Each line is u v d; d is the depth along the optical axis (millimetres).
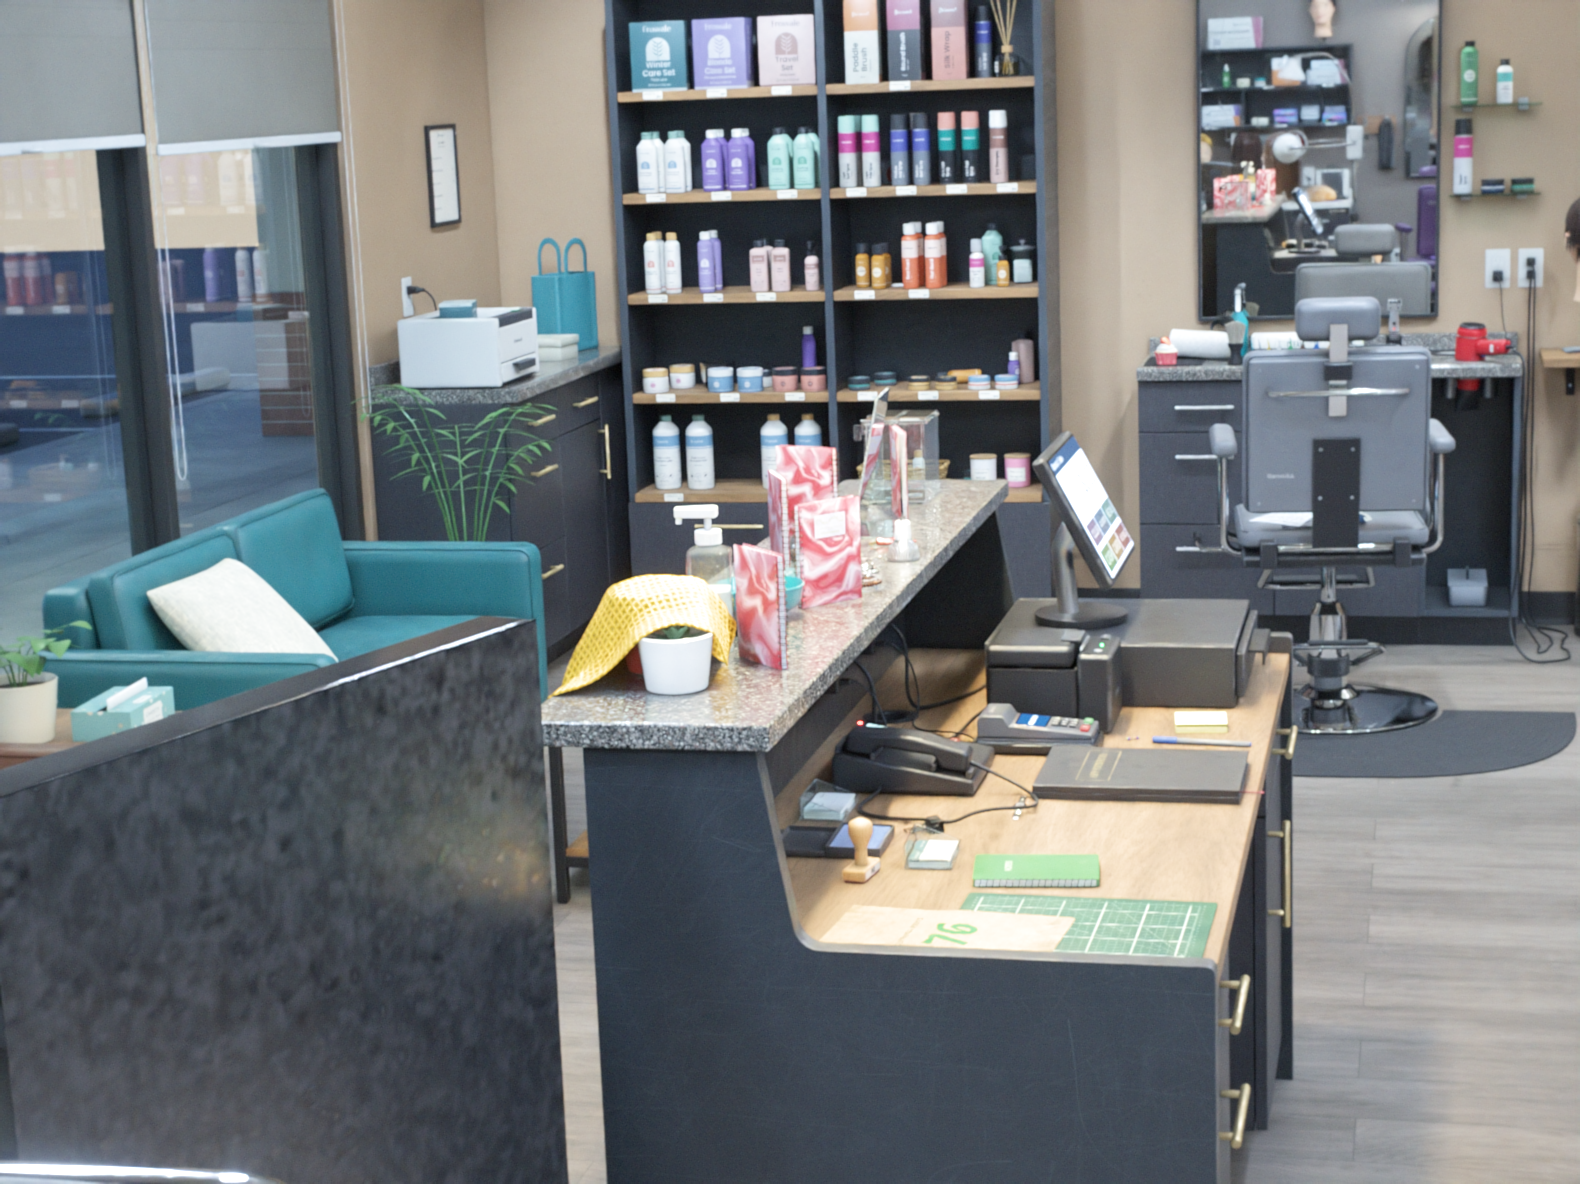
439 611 6754
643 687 3070
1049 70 7949
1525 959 5119
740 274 8440
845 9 7982
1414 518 6908
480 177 8459
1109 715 3911
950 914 3109
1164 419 7824
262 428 13734
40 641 5043
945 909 3139
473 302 7607
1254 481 6759
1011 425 8331
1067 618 4209
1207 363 7860
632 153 8290
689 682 3020
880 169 8056
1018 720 3850
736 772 2900
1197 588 7902
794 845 3407
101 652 5579
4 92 5639
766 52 8053
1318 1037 4755
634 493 8367
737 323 8475
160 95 6330
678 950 2959
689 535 8330
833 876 3285
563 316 8360
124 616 5650
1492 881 5604
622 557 8535
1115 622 4202
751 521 8272
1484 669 7514
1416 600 7757
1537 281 7877
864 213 8306
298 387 13640
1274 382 6662
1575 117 7765
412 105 7889
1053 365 8094
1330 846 5895
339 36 7357
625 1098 3011
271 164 13472
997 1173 2922
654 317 8536
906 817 3503
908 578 3665
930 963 2891
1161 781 3585
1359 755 6623
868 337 8383
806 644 3267
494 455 7259
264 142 6876
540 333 8390
